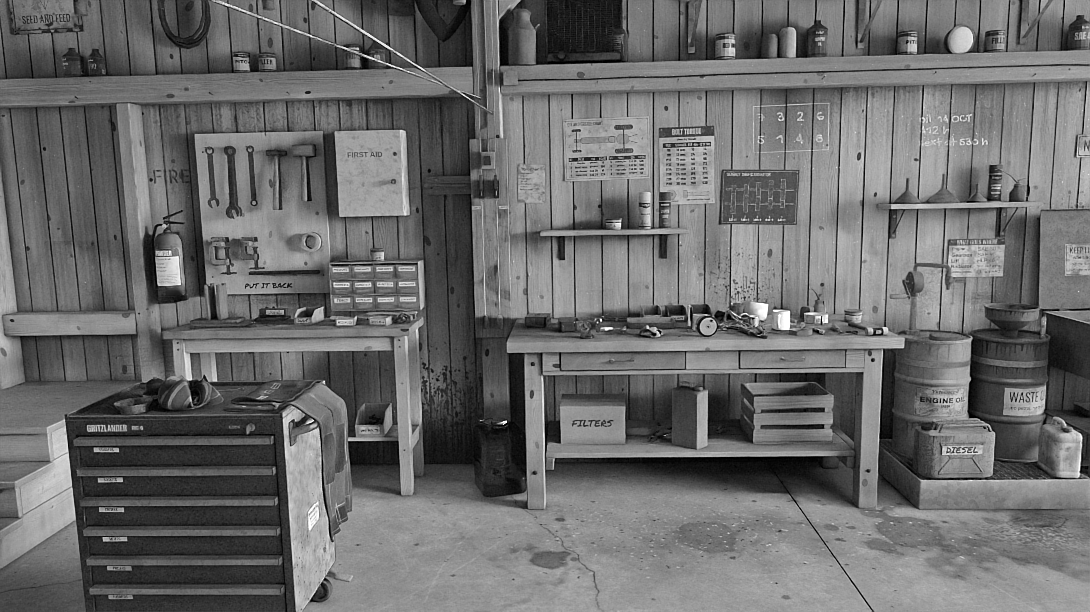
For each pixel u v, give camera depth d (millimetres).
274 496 2703
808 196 4452
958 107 4353
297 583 2773
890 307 4524
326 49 4439
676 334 4005
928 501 3934
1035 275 4466
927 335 4287
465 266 4583
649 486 4326
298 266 4577
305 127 4504
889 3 4291
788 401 4093
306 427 2726
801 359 3825
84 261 4663
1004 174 4397
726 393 4631
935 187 4419
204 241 4577
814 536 3667
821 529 3741
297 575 2774
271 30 4436
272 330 4134
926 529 3718
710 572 3343
